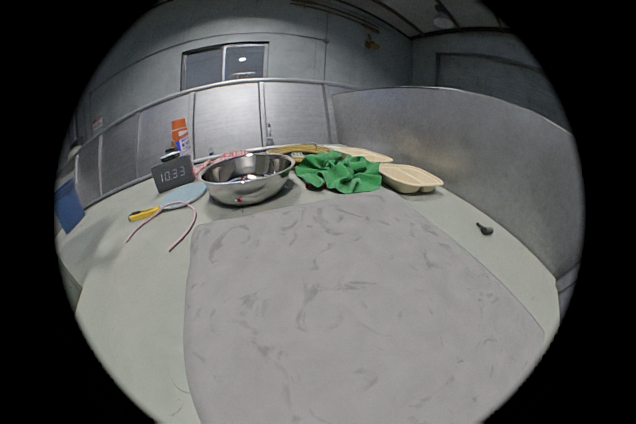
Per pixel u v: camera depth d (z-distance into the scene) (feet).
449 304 0.426
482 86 4.506
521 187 0.627
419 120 1.588
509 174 0.737
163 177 1.126
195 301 0.406
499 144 0.758
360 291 0.527
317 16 4.700
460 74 5.542
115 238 0.519
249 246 0.665
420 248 0.711
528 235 0.575
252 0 2.599
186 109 1.987
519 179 0.635
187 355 0.232
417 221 0.920
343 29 5.754
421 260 0.643
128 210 0.849
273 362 0.298
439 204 1.175
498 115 0.645
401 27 5.816
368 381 0.252
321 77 7.682
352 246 0.727
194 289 0.446
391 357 0.308
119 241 0.515
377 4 3.749
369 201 1.008
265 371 0.269
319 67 7.217
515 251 0.593
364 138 2.684
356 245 0.733
